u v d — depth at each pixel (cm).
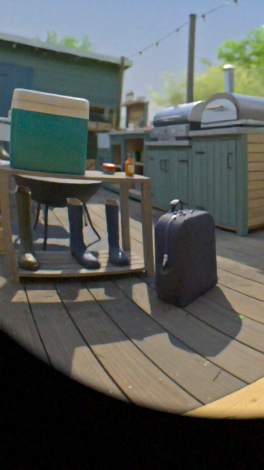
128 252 141.9
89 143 554.1
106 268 113.2
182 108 306.4
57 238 155.2
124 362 51.1
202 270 108.0
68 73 553.0
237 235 211.9
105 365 47.3
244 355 61.0
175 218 109.6
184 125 285.1
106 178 123.3
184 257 100.7
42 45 502.3
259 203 227.1
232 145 233.5
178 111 306.9
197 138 268.5
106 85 605.5
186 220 108.2
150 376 46.7
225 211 225.6
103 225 213.4
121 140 395.9
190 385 44.9
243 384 46.1
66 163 115.3
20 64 485.7
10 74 468.3
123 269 115.8
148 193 135.2
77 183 148.0
